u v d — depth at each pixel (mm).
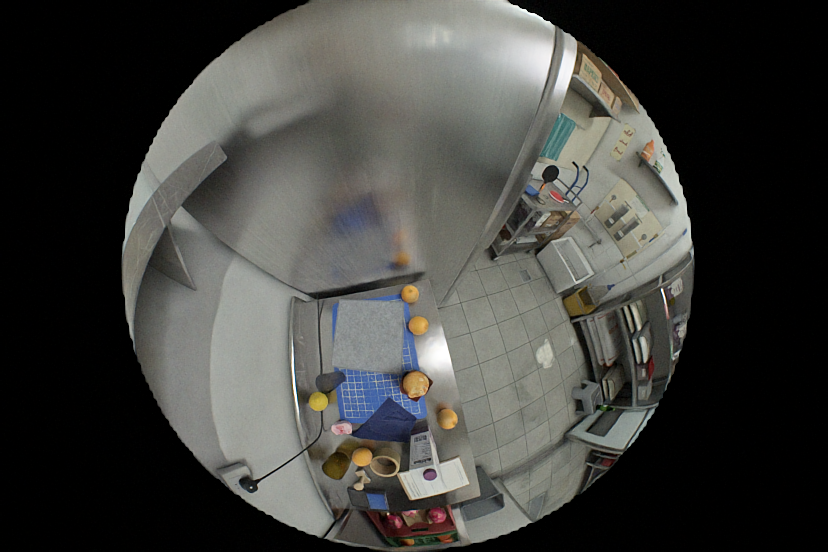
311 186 196
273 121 97
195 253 151
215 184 115
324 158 166
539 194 962
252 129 91
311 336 487
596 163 738
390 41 57
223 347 181
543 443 603
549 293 1357
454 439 310
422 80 102
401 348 465
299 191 196
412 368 434
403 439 308
